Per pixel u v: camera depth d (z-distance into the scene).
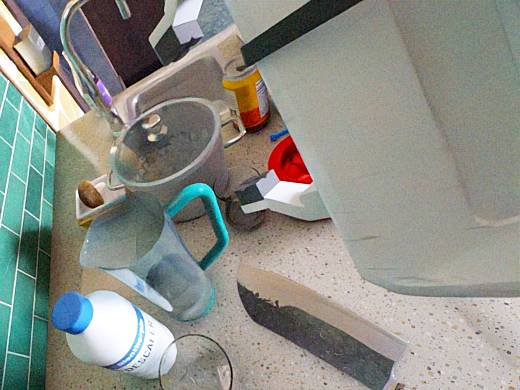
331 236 0.399
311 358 0.345
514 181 0.081
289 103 0.108
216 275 0.449
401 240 0.107
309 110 0.105
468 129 0.082
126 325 0.309
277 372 0.354
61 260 0.628
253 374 0.365
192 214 0.501
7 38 0.835
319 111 0.103
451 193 0.090
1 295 0.484
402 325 0.321
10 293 0.503
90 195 0.565
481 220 0.090
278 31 0.096
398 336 0.315
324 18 0.084
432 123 0.085
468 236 0.093
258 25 0.101
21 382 0.456
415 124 0.087
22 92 0.808
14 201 0.607
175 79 0.784
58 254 0.642
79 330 0.287
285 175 0.388
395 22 0.079
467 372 0.283
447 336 0.301
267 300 0.393
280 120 0.534
